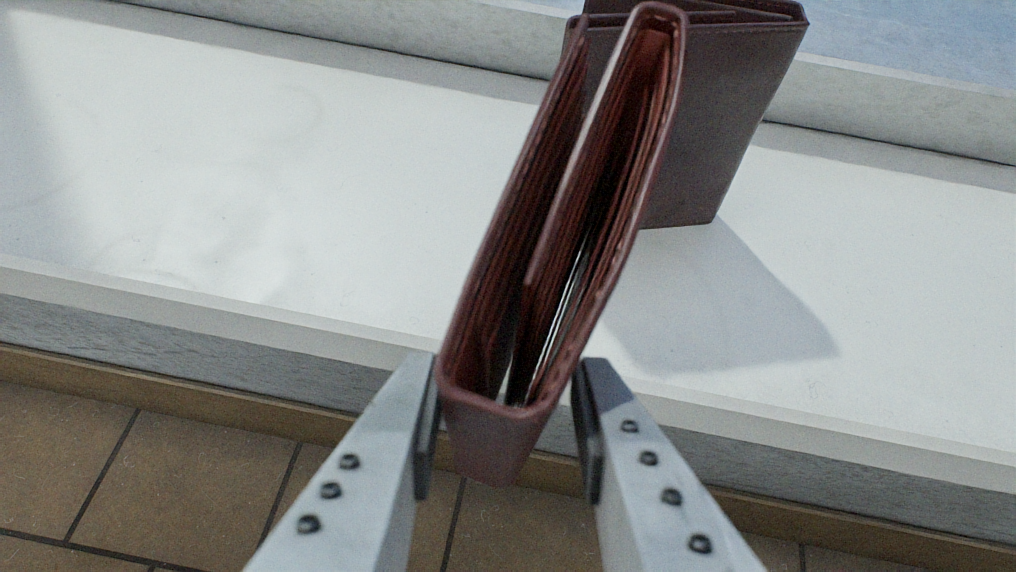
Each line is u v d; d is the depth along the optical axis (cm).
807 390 28.3
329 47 38.7
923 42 36.5
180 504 76.9
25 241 29.3
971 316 31.4
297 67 37.5
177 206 31.1
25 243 29.2
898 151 37.7
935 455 27.9
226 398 75.2
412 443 10.1
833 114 37.2
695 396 27.9
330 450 82.0
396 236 31.2
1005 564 74.4
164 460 79.6
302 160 33.4
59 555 72.8
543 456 73.4
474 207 32.6
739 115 27.5
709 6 25.7
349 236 30.9
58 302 30.7
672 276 31.2
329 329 28.4
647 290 30.6
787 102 37.1
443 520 78.4
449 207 32.5
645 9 12.8
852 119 37.3
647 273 31.2
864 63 34.9
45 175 31.5
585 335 10.4
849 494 69.4
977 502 65.9
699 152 28.8
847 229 33.9
